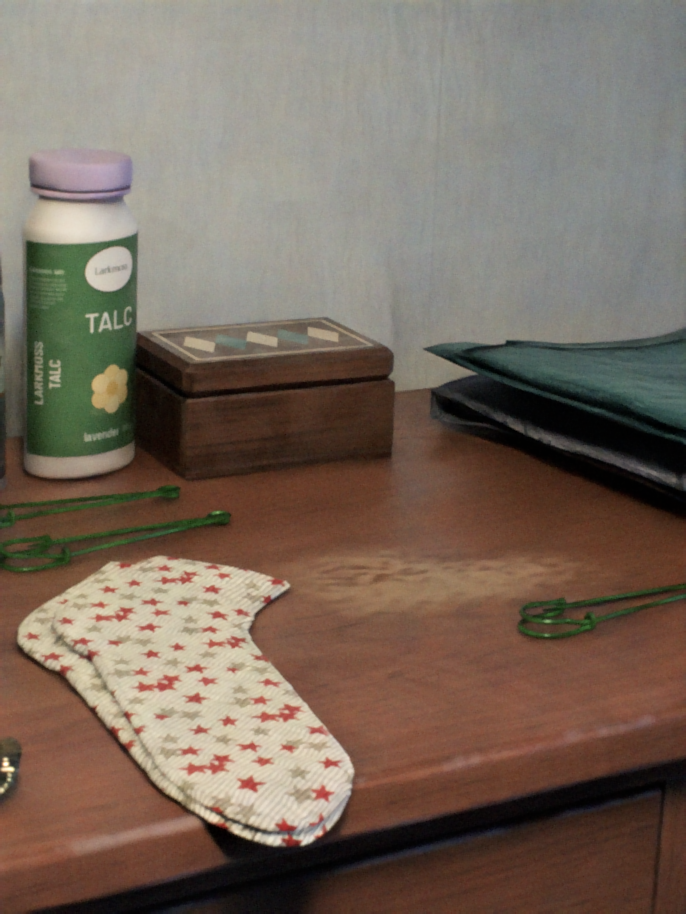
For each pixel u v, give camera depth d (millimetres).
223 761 769
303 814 745
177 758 770
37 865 713
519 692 857
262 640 899
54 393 1082
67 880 720
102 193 1062
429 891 826
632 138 1363
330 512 1065
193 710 812
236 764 767
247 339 1147
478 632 917
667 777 878
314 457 1137
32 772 770
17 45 1137
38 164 1062
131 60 1173
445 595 956
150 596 925
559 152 1337
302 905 795
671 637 921
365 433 1146
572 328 1379
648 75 1356
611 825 866
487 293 1337
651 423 1067
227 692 829
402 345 1315
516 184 1327
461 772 796
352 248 1278
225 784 751
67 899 722
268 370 1110
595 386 1097
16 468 1114
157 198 1203
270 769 764
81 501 1058
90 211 1066
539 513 1076
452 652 895
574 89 1330
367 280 1289
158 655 862
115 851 727
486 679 868
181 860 742
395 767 786
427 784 790
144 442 1152
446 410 1225
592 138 1347
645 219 1386
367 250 1284
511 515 1071
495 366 1148
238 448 1114
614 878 875
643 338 1291
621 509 1087
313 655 886
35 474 1098
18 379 1189
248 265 1245
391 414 1151
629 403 1070
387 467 1141
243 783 753
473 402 1196
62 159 1066
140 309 1216
